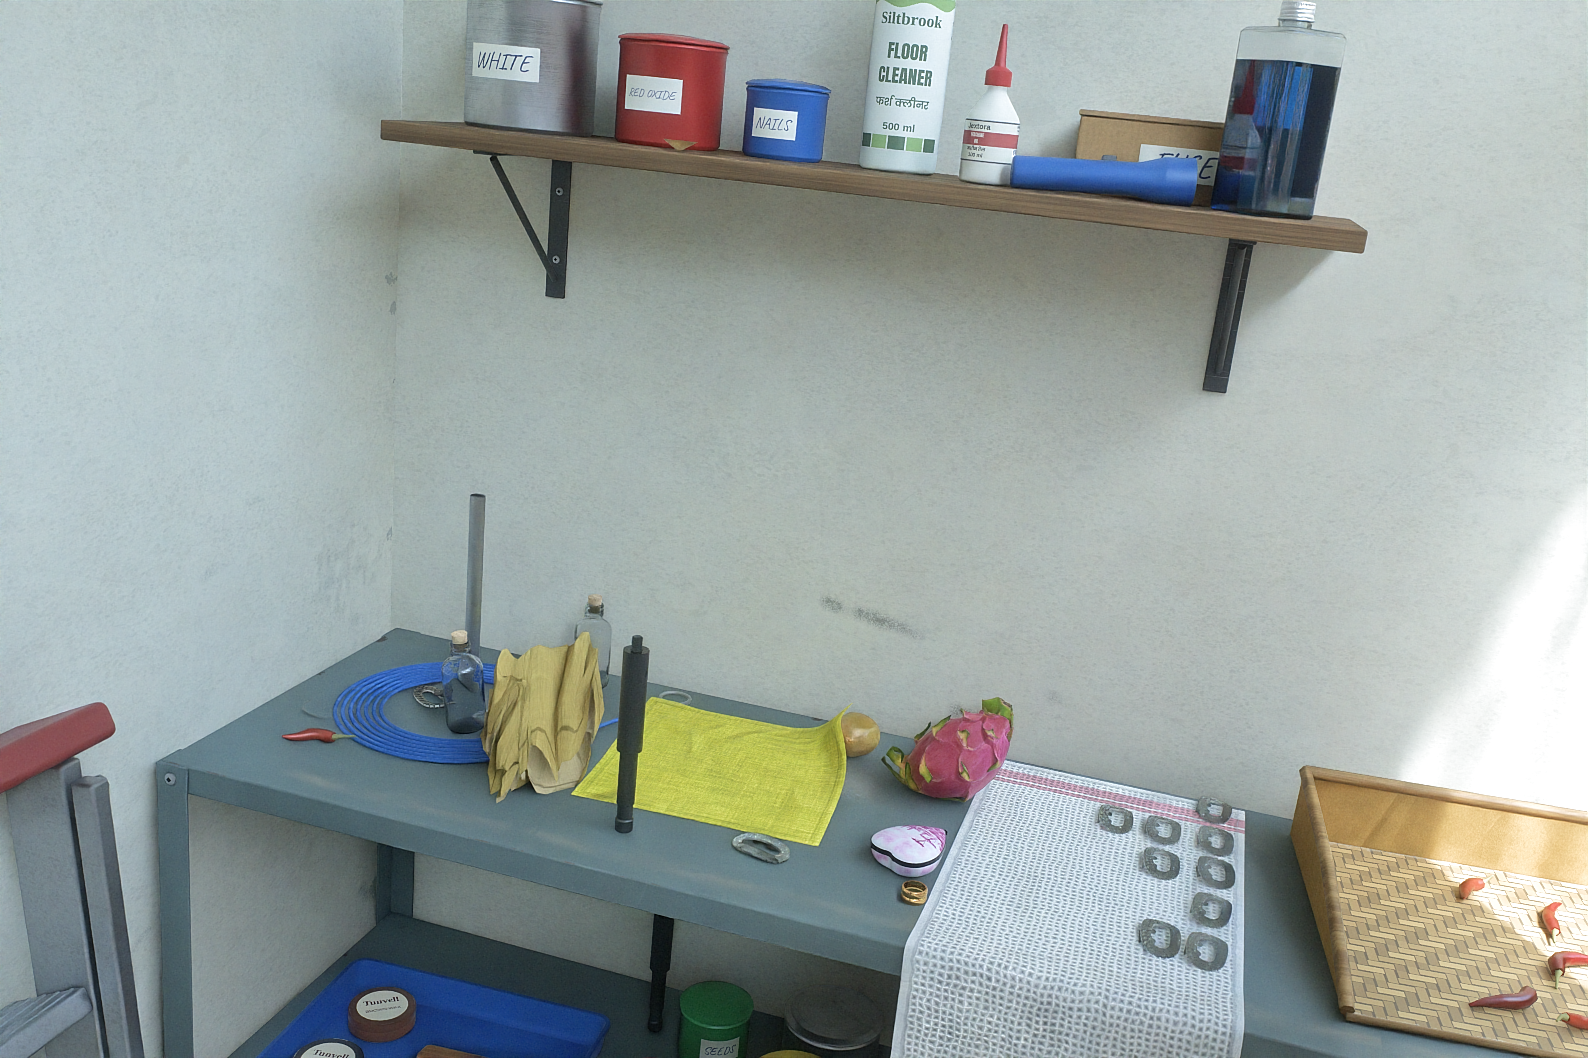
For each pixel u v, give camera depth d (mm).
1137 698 1464
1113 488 1420
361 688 1505
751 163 1243
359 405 1565
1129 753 1481
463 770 1351
